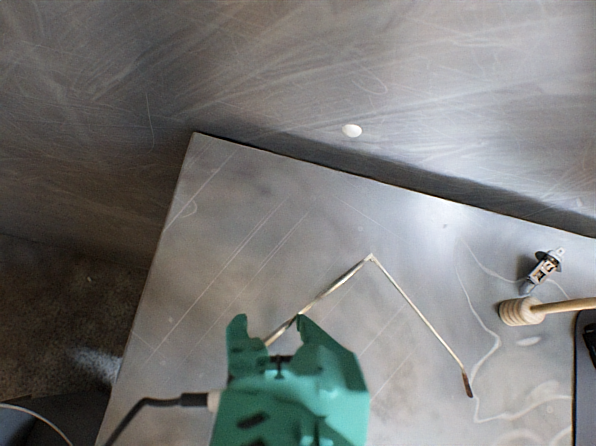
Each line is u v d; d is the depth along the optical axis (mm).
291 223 319
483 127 265
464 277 327
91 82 316
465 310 319
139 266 1158
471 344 313
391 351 303
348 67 240
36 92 349
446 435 293
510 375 310
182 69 276
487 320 320
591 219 347
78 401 842
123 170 477
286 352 293
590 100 224
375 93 256
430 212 338
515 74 218
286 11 212
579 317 328
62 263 1154
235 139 350
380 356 301
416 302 316
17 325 1097
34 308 1113
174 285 295
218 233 309
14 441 965
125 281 1164
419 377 301
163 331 286
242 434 150
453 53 214
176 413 273
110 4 235
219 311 294
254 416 163
